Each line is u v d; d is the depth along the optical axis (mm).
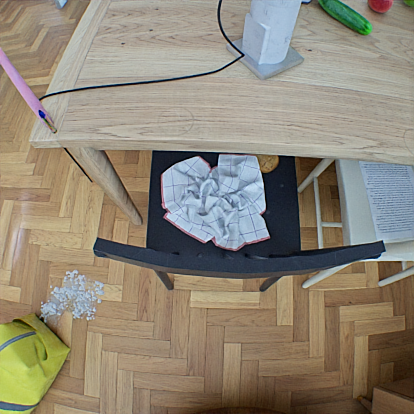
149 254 327
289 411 934
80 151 616
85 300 1099
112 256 351
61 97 546
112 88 551
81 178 1303
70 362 1001
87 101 540
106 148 634
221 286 1129
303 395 958
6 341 747
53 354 902
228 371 1004
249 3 670
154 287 1126
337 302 1097
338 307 1089
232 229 735
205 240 731
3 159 1348
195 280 1138
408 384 719
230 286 1129
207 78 559
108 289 1120
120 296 1110
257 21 475
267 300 1107
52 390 949
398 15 699
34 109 460
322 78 566
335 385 966
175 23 631
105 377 985
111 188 826
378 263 1153
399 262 1152
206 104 533
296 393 962
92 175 740
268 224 753
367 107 540
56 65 1599
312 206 1254
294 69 574
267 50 524
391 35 649
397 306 1078
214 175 795
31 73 1584
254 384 982
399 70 592
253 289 1124
